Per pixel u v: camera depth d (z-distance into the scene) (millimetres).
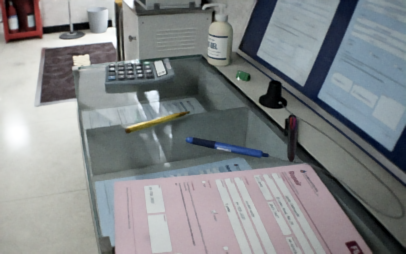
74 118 2397
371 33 589
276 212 451
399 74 529
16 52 3652
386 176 520
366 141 573
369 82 585
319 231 420
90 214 1608
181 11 1318
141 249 391
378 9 577
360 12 615
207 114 707
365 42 600
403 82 521
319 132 635
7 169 1862
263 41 890
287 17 813
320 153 575
